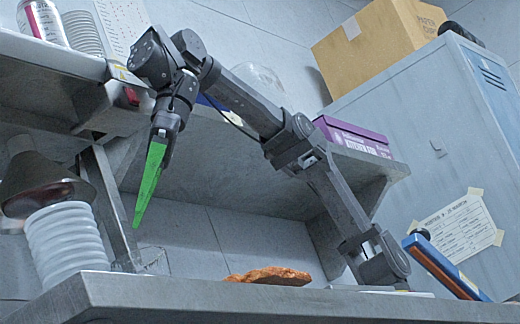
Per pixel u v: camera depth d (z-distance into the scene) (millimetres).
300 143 2037
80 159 2009
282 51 3448
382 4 3355
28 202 1770
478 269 3057
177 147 2285
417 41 3315
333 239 2927
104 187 1941
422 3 3488
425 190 3166
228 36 3198
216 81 1946
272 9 3552
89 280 1138
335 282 2956
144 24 2839
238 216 2730
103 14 2703
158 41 1833
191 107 1841
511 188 3039
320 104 3473
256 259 2695
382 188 2874
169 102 1776
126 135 1905
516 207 3025
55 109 1861
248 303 1353
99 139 1966
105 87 1808
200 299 1277
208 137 2295
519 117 3308
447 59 3184
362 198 2899
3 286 1965
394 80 3261
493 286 3029
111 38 2676
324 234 2942
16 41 1626
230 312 1315
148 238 2386
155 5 2943
